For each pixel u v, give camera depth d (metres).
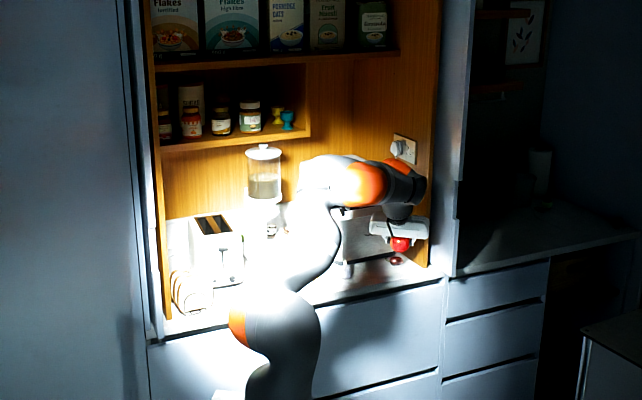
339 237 1.646
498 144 3.037
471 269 2.348
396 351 2.345
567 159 2.967
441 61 2.150
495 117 2.986
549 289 2.666
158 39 2.064
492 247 2.503
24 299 1.777
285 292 1.571
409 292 2.293
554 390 2.840
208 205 2.551
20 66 1.613
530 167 3.019
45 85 1.647
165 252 1.933
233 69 2.438
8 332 1.785
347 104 2.663
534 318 2.575
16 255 1.736
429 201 2.257
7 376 1.818
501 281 2.450
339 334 2.225
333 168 1.688
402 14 2.250
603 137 2.765
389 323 2.297
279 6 2.178
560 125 2.982
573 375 2.862
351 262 2.333
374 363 2.321
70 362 1.879
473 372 2.595
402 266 2.349
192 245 2.219
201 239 2.143
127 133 1.771
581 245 2.533
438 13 2.064
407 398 2.431
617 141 2.701
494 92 2.945
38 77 1.635
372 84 2.504
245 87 2.475
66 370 1.881
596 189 2.834
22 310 1.783
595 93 2.776
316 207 1.664
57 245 1.771
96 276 1.837
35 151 1.682
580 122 2.871
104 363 1.920
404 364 2.378
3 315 1.767
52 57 1.635
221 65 2.055
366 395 2.349
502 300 2.479
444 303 2.370
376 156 2.545
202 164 2.495
